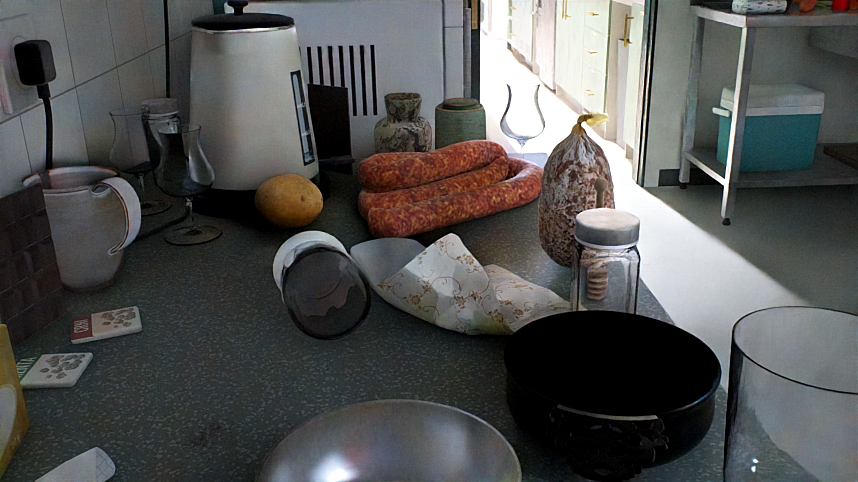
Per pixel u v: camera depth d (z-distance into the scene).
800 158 3.490
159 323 0.679
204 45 0.883
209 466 0.492
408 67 1.217
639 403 0.543
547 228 0.749
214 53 0.877
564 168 0.720
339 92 1.057
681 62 3.778
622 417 0.447
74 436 0.525
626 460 0.411
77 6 0.925
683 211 3.632
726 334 2.520
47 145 0.784
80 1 0.934
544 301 0.695
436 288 0.631
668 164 3.957
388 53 1.208
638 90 3.964
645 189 3.954
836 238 3.276
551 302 0.693
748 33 3.150
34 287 0.660
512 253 0.810
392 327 0.662
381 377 0.587
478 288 0.635
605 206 0.730
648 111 3.851
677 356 0.549
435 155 0.913
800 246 3.202
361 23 1.190
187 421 0.539
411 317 0.679
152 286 0.752
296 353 0.624
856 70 3.838
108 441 0.519
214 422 0.537
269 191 0.856
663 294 2.808
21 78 0.749
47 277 0.675
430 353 0.619
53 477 0.396
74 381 0.585
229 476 0.483
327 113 1.080
